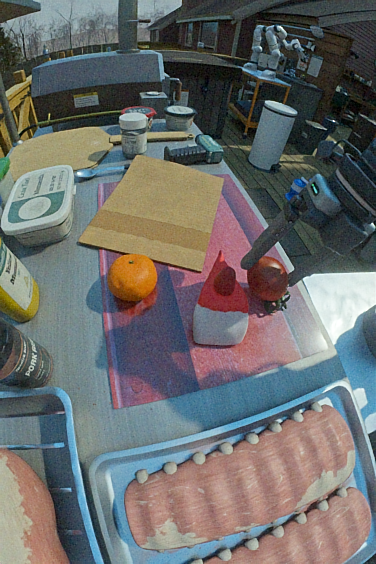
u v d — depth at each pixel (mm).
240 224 413
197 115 2270
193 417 244
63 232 350
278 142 1959
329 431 215
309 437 211
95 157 506
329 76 1942
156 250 358
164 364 271
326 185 178
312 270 273
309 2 2749
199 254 360
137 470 208
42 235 334
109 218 390
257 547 153
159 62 638
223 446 218
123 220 390
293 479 183
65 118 660
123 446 221
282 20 3200
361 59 2999
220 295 251
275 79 2122
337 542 135
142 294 286
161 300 317
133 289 277
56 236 348
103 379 258
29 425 218
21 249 351
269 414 230
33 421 222
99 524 170
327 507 173
